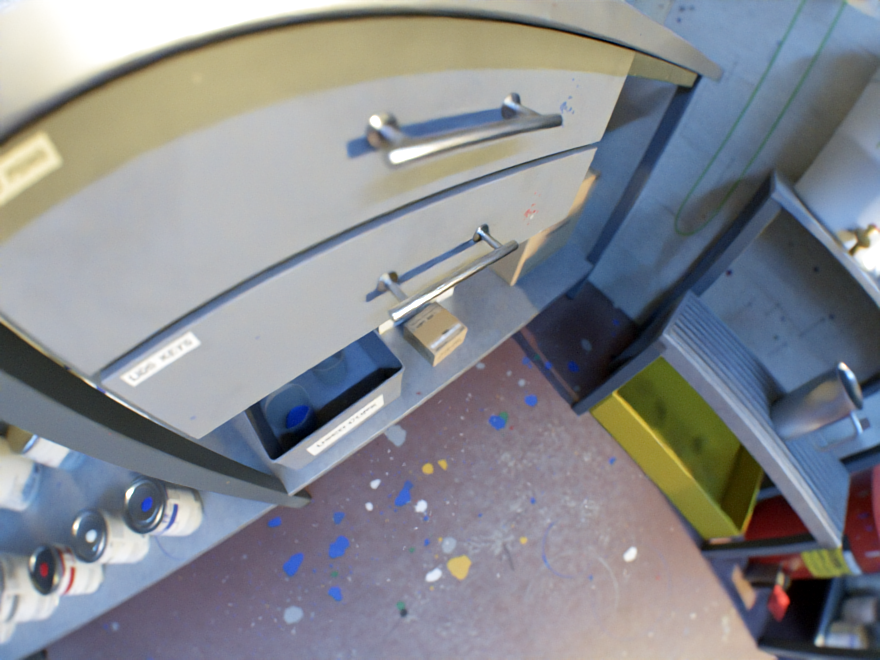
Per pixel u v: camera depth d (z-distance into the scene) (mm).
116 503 488
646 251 963
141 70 74
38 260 84
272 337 240
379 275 279
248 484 410
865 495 328
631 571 655
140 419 228
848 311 449
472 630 585
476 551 695
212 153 120
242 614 552
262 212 162
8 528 364
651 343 585
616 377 711
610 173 925
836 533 297
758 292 680
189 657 459
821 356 553
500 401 926
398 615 599
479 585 648
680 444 849
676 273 903
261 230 170
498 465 822
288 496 576
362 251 243
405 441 844
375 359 734
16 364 104
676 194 776
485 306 864
